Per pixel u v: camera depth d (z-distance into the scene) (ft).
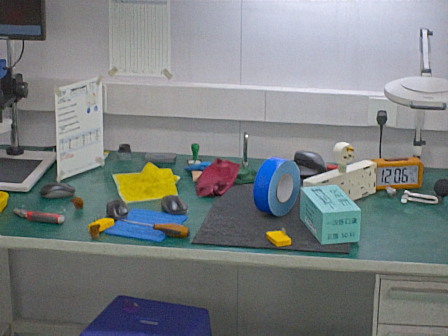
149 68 11.678
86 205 10.394
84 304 12.606
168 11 11.470
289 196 10.177
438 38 11.164
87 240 9.614
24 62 11.855
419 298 9.471
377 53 11.299
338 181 10.340
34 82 11.766
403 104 9.172
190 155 11.784
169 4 11.447
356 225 9.556
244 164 11.402
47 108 11.831
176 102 11.612
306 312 12.251
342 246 9.506
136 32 11.583
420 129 11.227
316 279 12.119
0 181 10.735
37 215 9.962
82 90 10.960
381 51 11.287
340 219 9.505
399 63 11.297
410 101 9.109
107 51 11.691
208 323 10.682
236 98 11.510
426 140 11.493
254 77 11.554
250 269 12.192
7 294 12.226
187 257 9.480
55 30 11.702
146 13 11.509
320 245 9.524
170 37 11.553
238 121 11.717
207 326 10.658
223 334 12.471
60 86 11.738
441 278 9.480
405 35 11.204
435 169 11.433
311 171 10.968
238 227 9.891
